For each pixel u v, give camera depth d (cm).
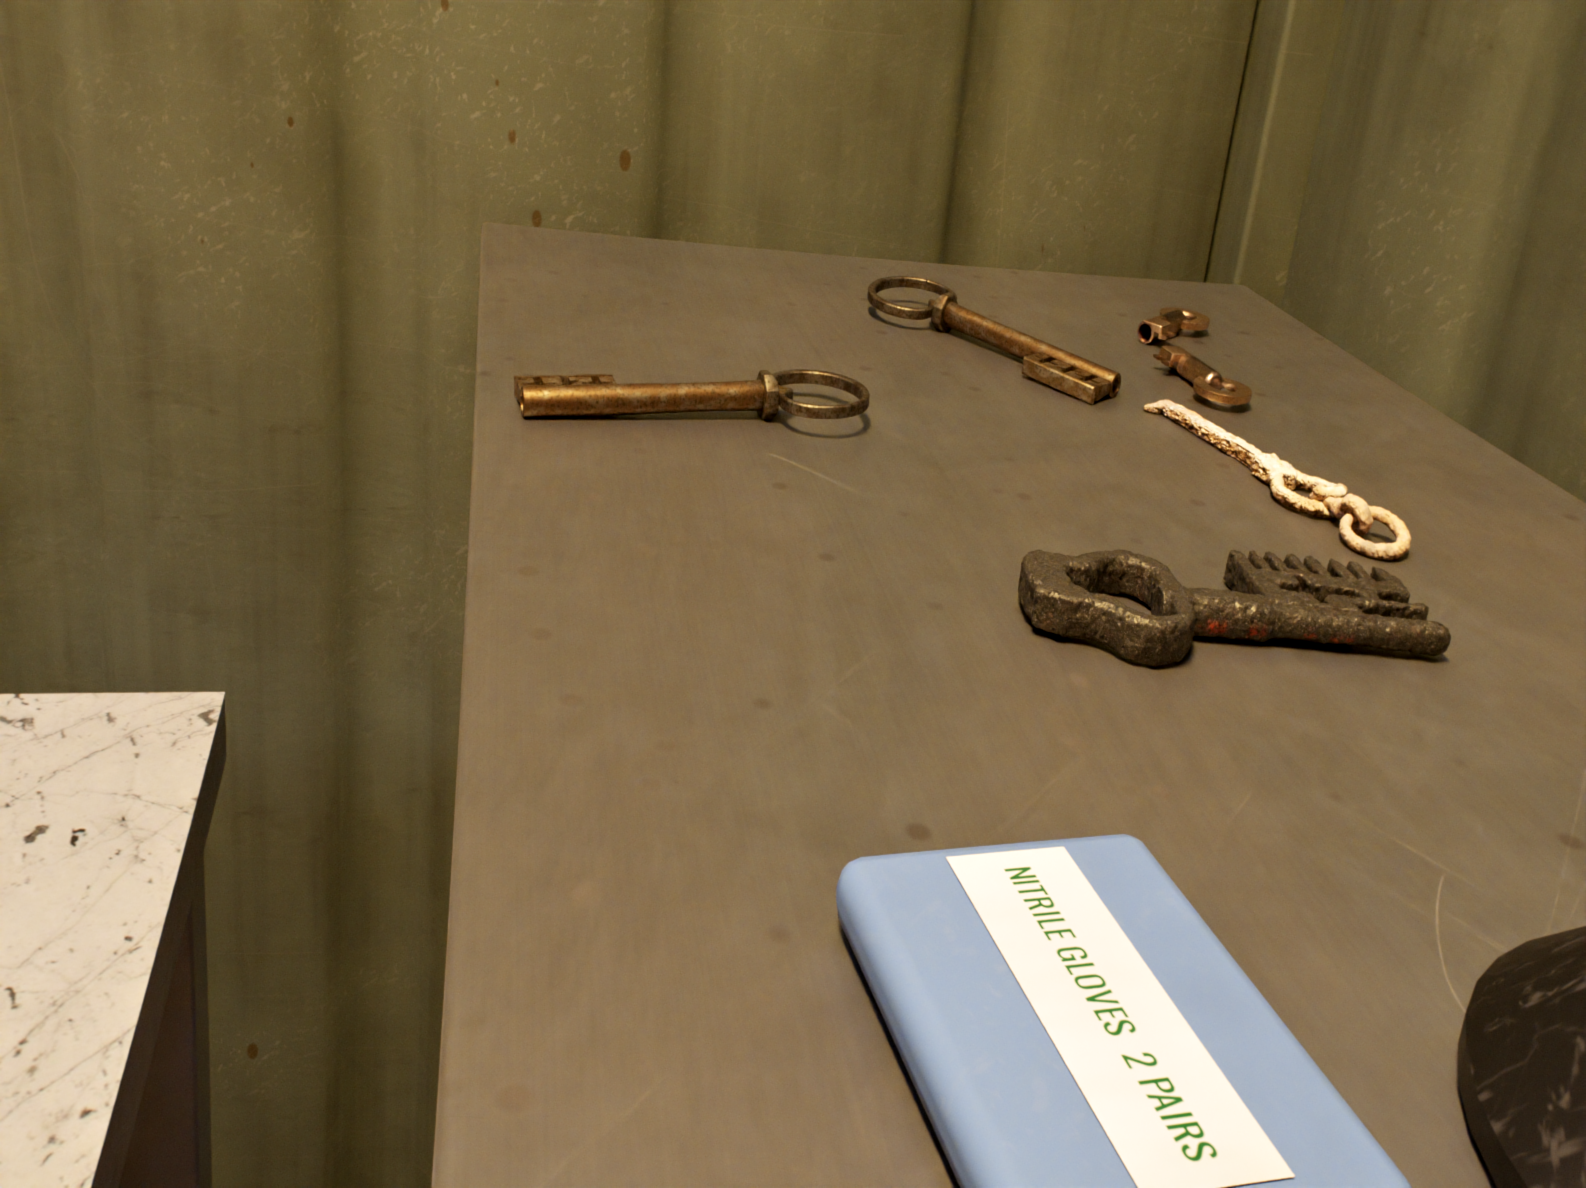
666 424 57.2
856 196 89.1
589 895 32.1
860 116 87.6
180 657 90.4
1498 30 76.2
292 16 80.3
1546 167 71.0
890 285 75.9
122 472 86.3
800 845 34.6
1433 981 33.6
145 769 64.4
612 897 32.1
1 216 83.0
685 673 40.8
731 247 82.0
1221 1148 25.9
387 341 88.8
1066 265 93.2
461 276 86.2
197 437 86.4
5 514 88.1
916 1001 28.2
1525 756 43.2
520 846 33.3
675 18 86.0
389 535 92.6
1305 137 90.4
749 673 41.3
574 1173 25.7
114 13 78.8
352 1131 106.3
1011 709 41.5
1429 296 80.3
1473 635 49.8
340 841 98.0
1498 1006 30.8
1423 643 47.3
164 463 86.5
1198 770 40.0
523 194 85.3
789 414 60.0
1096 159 91.3
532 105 83.9
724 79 87.6
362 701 95.9
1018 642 45.1
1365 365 76.8
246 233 83.3
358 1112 105.9
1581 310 68.6
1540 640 50.2
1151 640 44.3
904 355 69.0
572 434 55.0
